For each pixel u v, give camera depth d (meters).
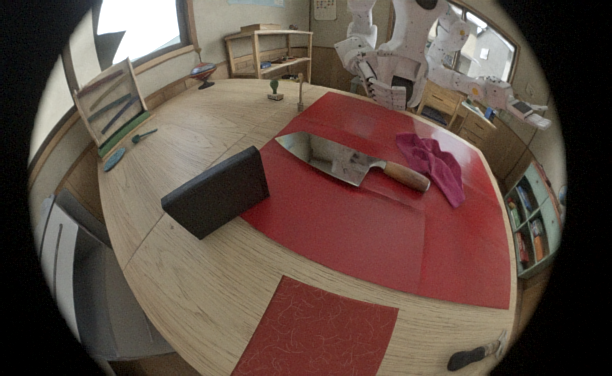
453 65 0.992
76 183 0.268
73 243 0.126
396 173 0.254
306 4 1.215
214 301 0.148
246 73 0.947
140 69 0.425
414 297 0.142
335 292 0.161
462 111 0.942
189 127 0.412
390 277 0.165
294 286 0.167
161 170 0.294
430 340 0.094
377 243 0.198
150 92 0.552
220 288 0.160
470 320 0.086
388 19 1.037
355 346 0.114
